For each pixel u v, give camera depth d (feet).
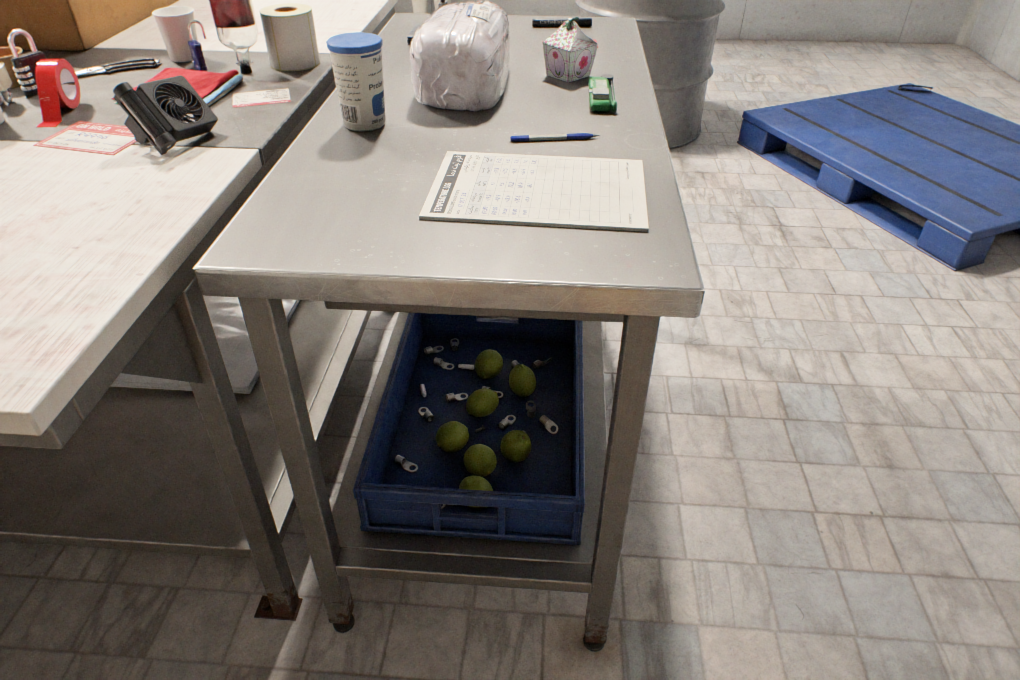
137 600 4.712
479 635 4.518
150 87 3.554
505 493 3.982
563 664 4.369
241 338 5.660
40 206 3.149
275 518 4.351
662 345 6.854
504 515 4.049
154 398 5.202
